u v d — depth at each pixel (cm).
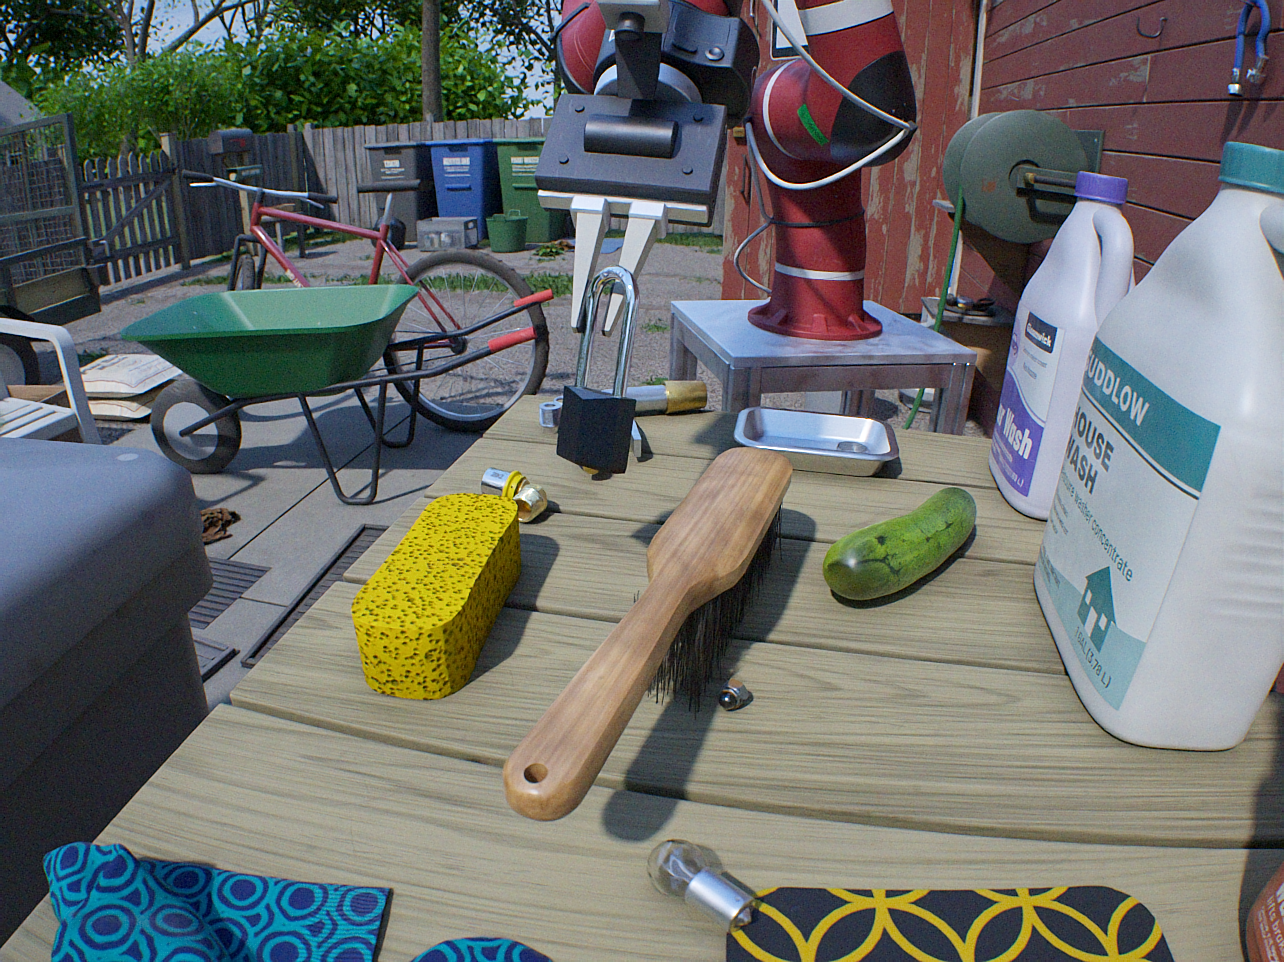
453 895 28.4
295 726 36.6
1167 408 31.2
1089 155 189.0
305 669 40.6
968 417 314.3
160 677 48.0
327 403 317.3
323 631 43.8
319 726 37.8
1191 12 125.7
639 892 28.8
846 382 104.7
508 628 44.6
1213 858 28.0
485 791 33.5
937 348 107.2
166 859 28.6
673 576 36.3
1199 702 32.3
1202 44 124.5
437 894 28.4
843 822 31.9
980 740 36.0
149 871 25.2
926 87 333.2
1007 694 39.1
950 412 109.7
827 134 85.8
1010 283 257.8
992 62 300.2
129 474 44.3
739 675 41.0
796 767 34.9
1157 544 31.7
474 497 49.5
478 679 40.4
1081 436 41.6
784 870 29.7
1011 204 198.4
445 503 48.7
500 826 31.7
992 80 301.2
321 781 33.5
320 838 30.5
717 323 115.9
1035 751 35.1
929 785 33.6
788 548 53.2
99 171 552.0
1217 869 27.4
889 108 80.3
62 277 320.2
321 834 30.7
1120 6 162.0
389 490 242.9
